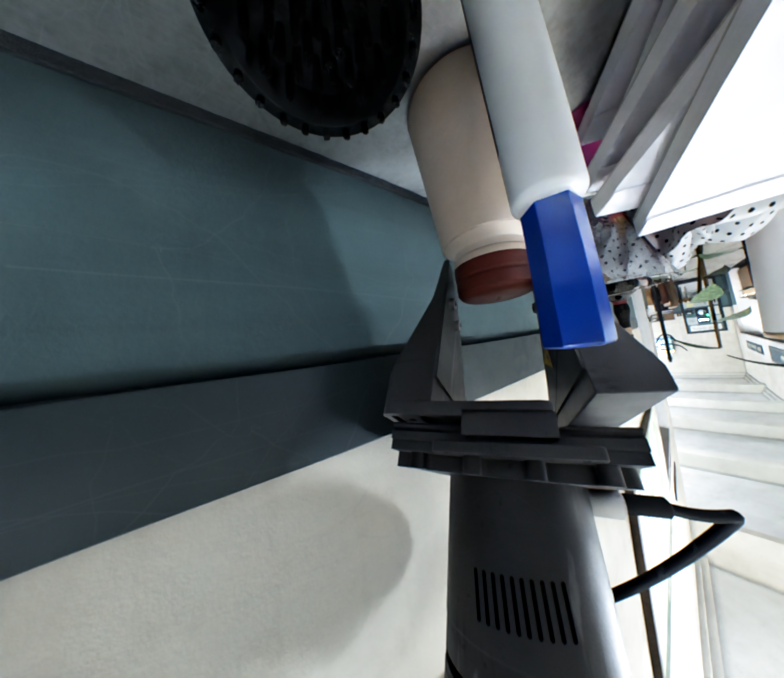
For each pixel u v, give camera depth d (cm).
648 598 46.7
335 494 11.8
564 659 5.1
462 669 5.9
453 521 8.5
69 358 7.0
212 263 10.0
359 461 12.9
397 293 16.6
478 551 7.0
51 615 6.0
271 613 9.2
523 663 5.2
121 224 8.3
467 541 7.5
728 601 151.3
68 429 6.4
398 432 8.6
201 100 9.4
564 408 9.7
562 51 9.4
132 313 8.2
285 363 11.3
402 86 8.4
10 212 6.6
